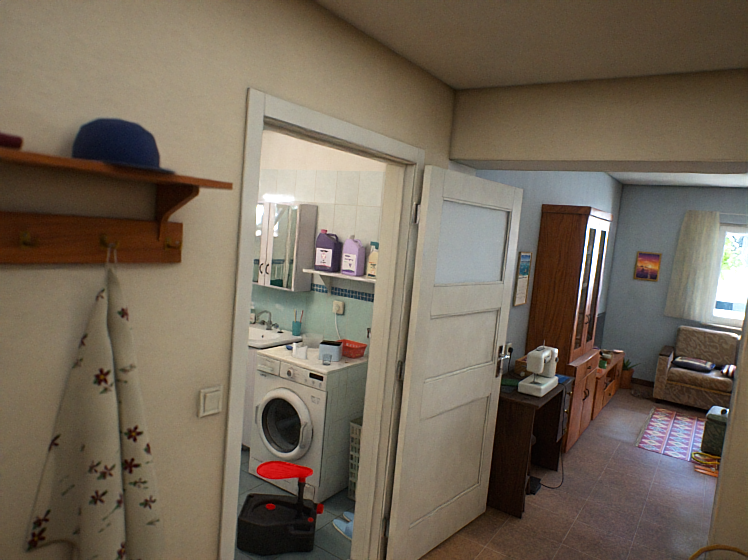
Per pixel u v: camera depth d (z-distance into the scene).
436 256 2.498
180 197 1.301
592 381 4.626
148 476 1.275
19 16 1.059
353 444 3.256
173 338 1.461
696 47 1.835
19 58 1.068
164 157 1.365
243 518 2.690
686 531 3.284
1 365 1.115
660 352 6.035
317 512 2.891
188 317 1.493
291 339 3.816
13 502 1.170
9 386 1.133
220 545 1.700
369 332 3.654
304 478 2.763
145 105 1.304
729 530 2.070
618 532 3.200
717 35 1.721
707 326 6.351
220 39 1.459
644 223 6.695
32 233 1.113
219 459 1.661
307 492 3.203
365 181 3.631
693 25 1.662
